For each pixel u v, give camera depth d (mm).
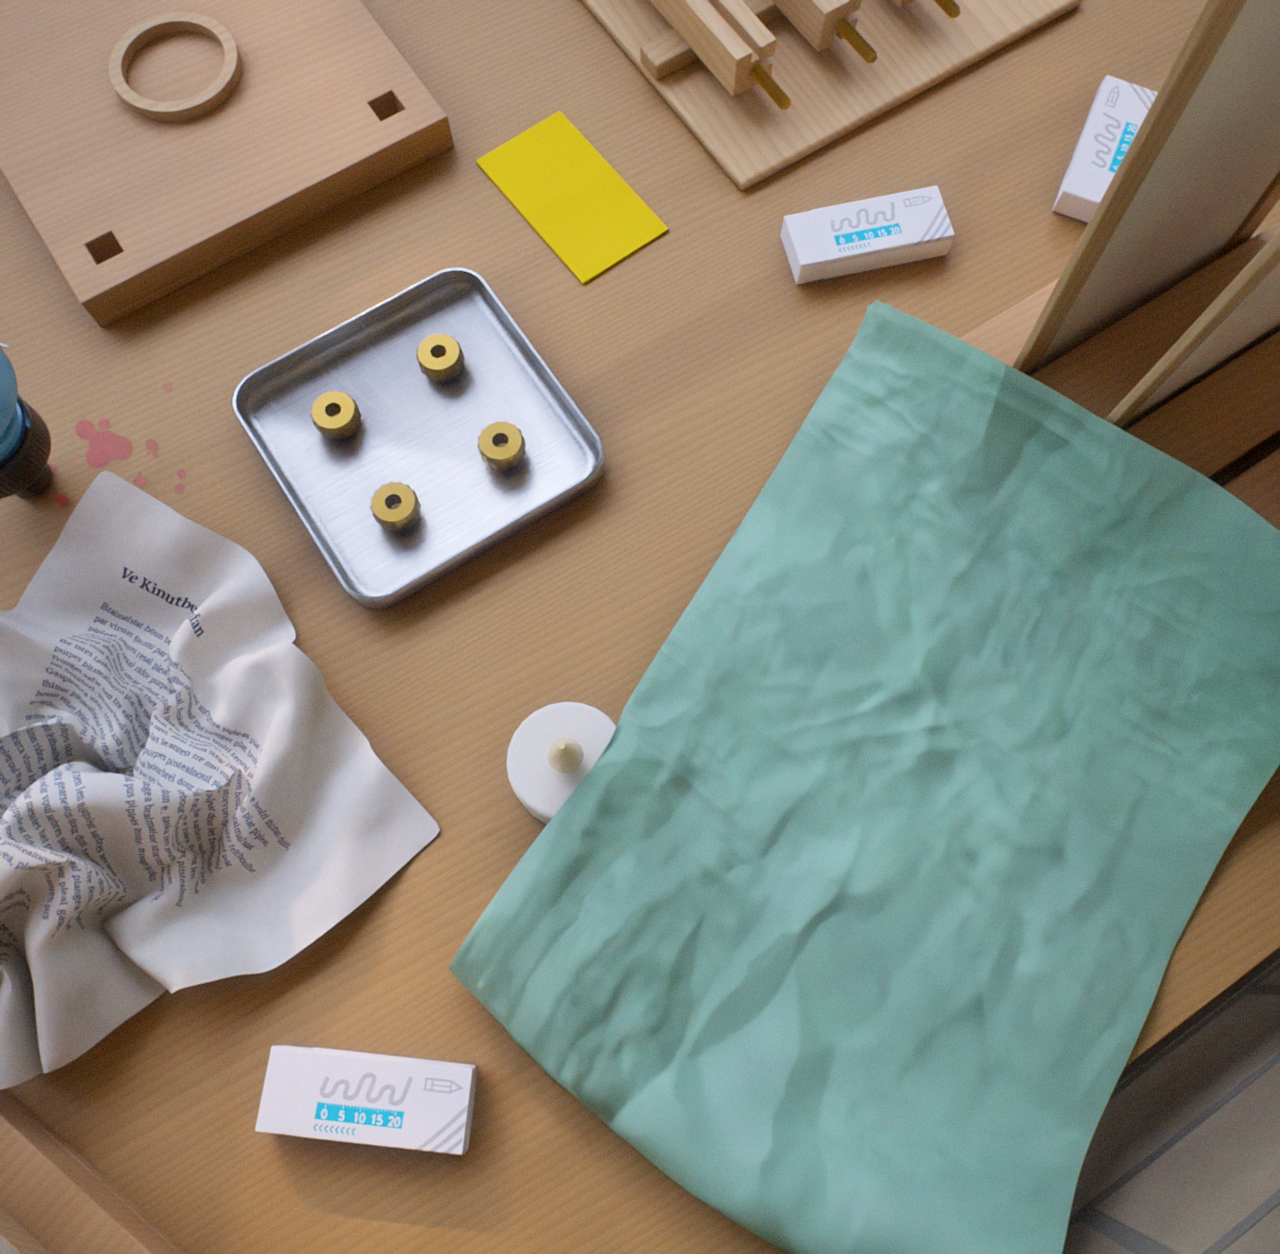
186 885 329
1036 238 413
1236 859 343
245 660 340
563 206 415
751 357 397
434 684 359
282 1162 316
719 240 412
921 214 401
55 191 399
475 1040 326
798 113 424
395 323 398
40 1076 323
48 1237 296
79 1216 297
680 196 418
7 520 376
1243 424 347
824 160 423
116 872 325
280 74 415
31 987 312
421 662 361
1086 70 437
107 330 399
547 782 327
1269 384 351
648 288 405
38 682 340
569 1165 316
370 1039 326
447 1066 313
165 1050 325
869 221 400
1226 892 340
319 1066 313
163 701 339
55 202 397
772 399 392
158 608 361
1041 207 417
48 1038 300
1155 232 320
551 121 427
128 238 393
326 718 347
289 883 338
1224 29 232
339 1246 309
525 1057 325
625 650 363
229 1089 322
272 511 378
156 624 362
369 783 339
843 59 432
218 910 336
